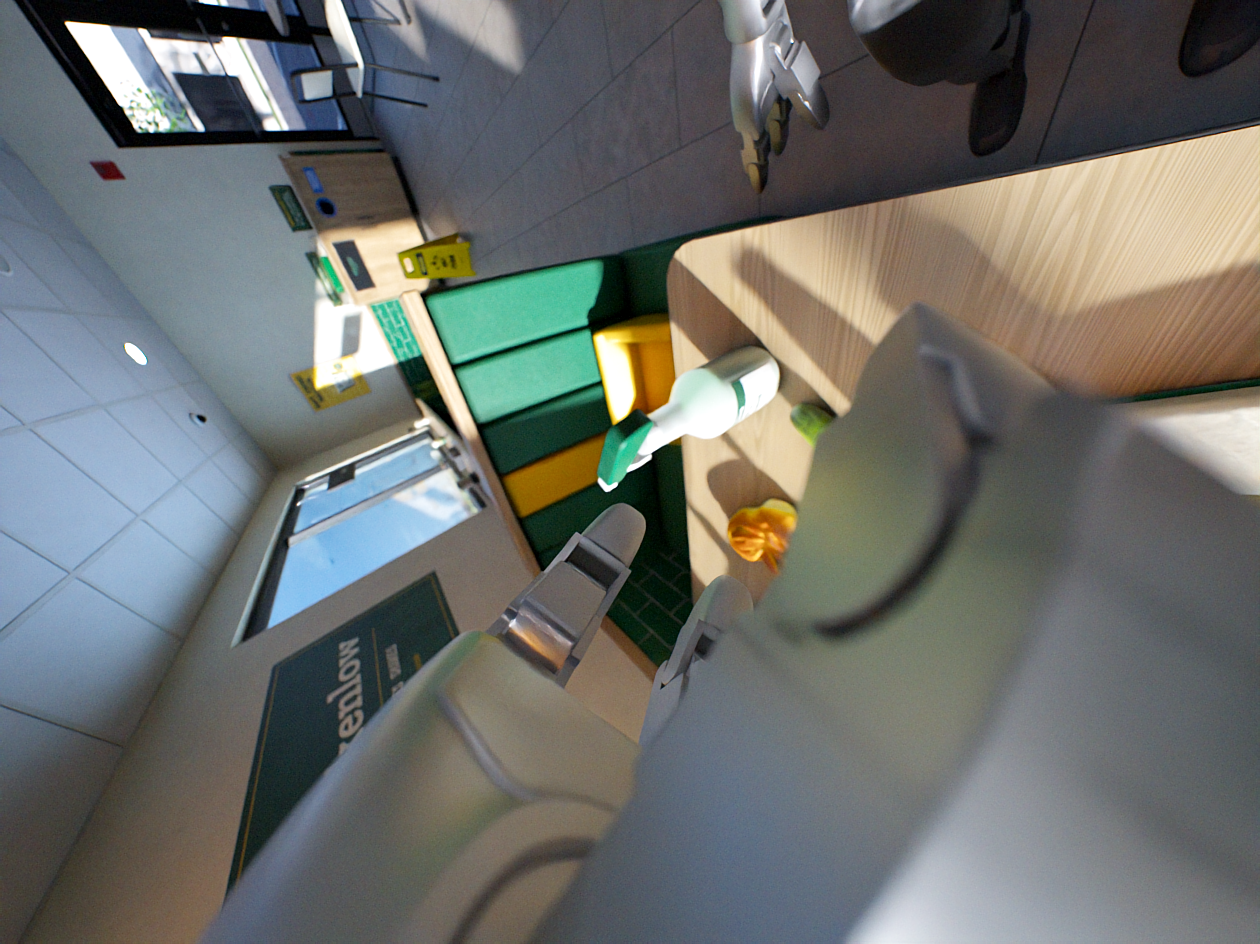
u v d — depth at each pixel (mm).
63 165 2130
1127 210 169
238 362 3132
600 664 1114
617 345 856
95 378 1796
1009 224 208
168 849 814
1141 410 184
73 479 1400
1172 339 177
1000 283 225
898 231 256
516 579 1525
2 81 1875
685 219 1135
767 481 507
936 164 624
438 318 704
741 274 383
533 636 90
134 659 1265
